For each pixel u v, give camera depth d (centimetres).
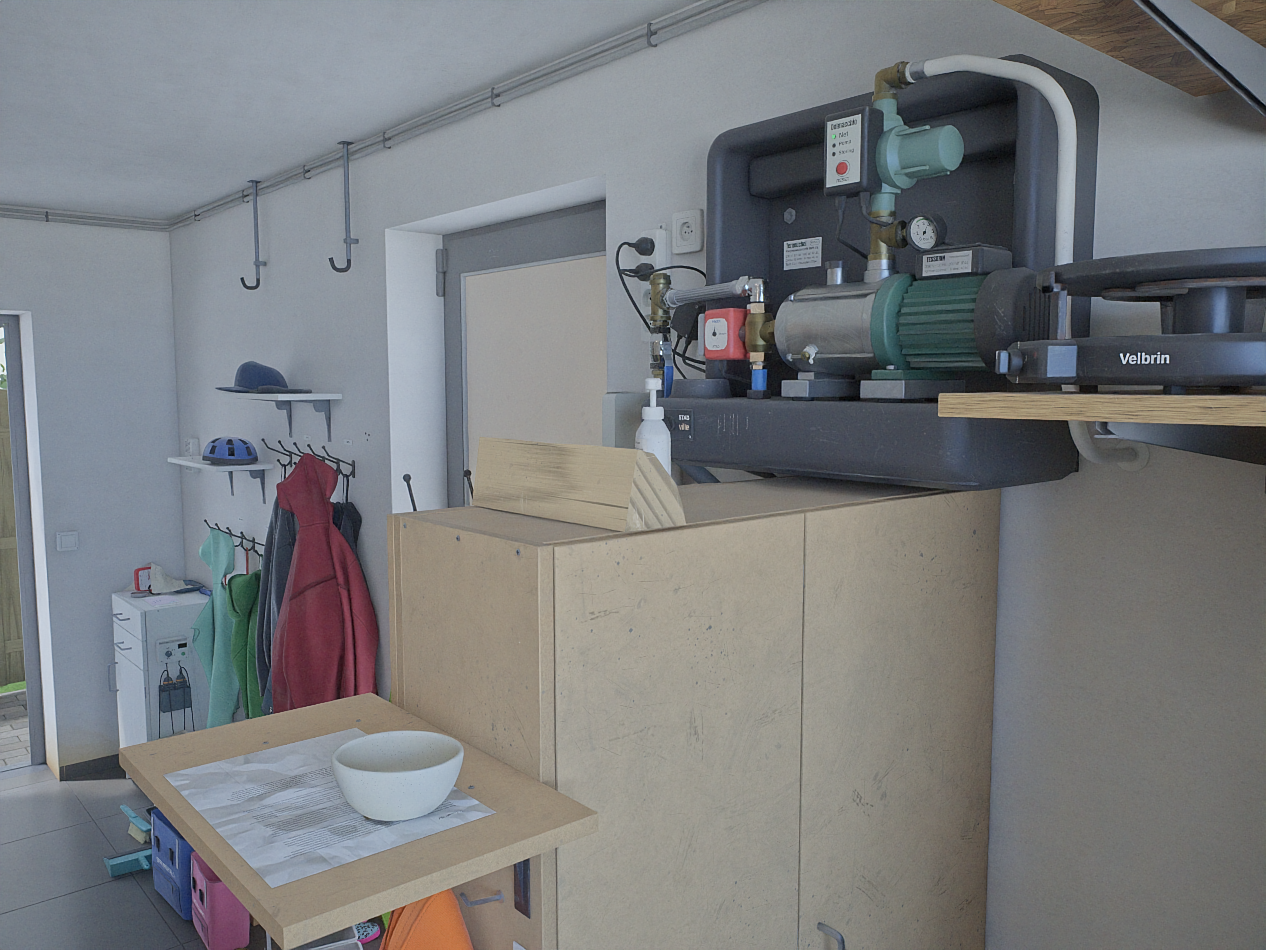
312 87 255.1
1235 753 131.9
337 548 323.9
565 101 232.2
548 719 98.9
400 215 296.4
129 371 462.3
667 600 108.5
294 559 330.1
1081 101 135.9
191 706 425.7
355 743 95.2
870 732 135.5
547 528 108.9
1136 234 137.2
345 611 317.3
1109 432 93.8
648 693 107.7
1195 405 77.6
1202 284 85.4
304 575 323.8
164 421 473.9
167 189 391.2
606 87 220.7
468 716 109.0
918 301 129.6
